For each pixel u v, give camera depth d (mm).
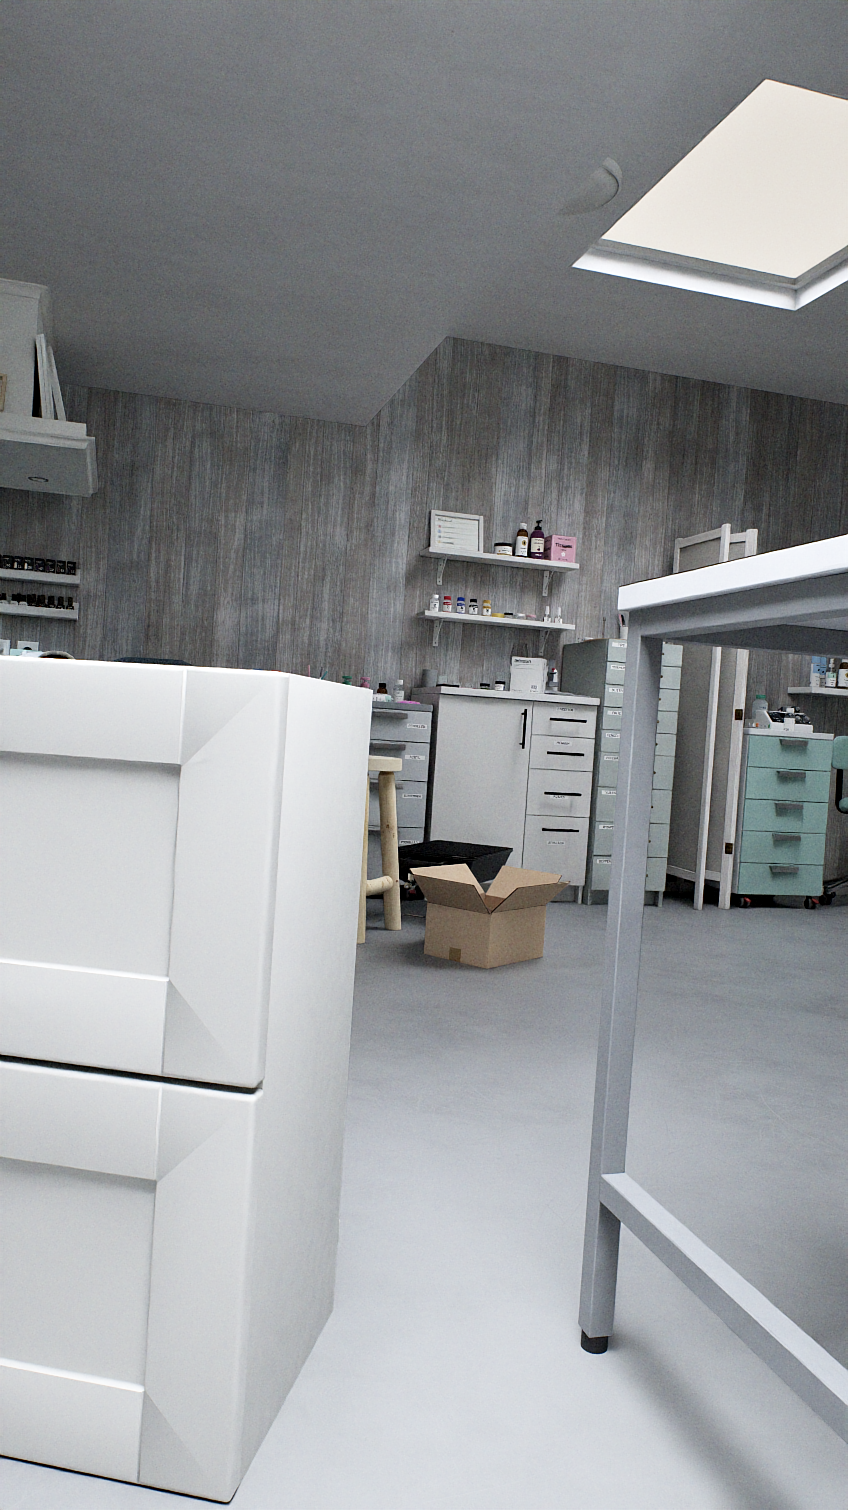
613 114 2309
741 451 5374
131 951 1008
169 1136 998
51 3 2065
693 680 4965
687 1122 2089
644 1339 1319
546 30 2049
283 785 1003
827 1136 2063
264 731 973
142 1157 1003
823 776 5041
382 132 2439
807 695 5545
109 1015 1007
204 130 2479
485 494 5020
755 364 5035
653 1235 1147
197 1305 995
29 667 1016
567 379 5104
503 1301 1385
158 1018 997
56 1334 1030
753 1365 1278
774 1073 2445
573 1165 1842
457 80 2225
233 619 4731
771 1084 2362
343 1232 1544
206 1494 997
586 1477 1065
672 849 5064
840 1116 2182
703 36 2036
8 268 3345
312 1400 1157
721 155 3656
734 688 4891
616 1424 1151
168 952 1001
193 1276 995
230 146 2542
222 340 3861
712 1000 3111
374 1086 2177
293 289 3361
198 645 4695
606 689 4697
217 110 2394
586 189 3429
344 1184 1705
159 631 4648
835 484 5531
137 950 1007
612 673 4701
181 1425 1000
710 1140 2001
